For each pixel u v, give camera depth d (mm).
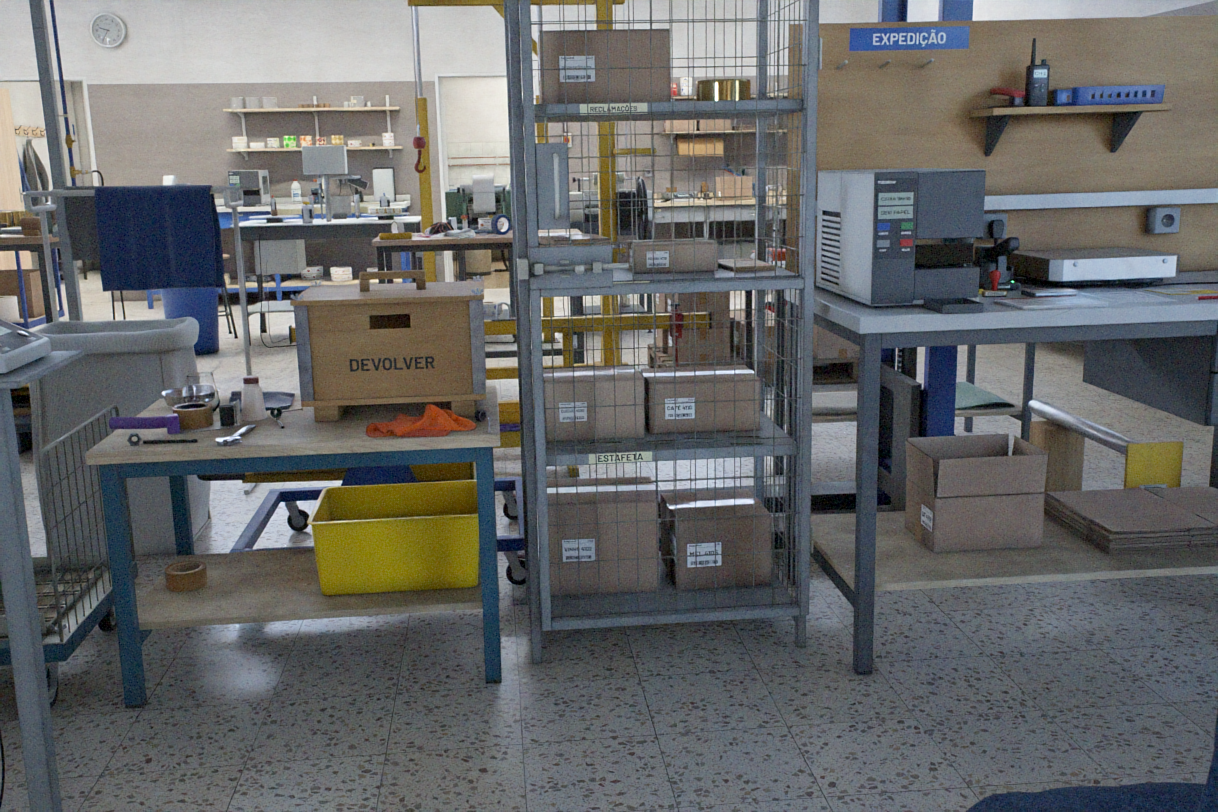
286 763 2542
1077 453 4248
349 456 2747
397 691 2870
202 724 2729
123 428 2816
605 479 3307
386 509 3237
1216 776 943
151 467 2707
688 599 3097
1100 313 2752
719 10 11348
